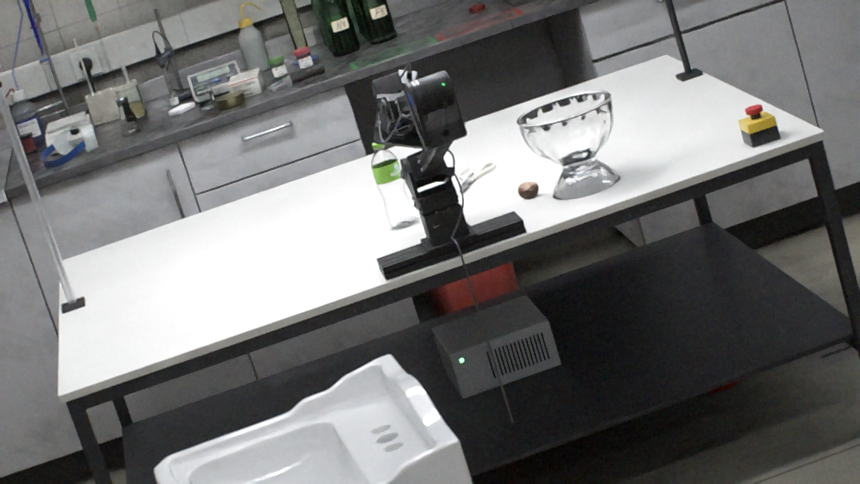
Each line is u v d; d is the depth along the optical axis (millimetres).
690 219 6328
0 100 5098
